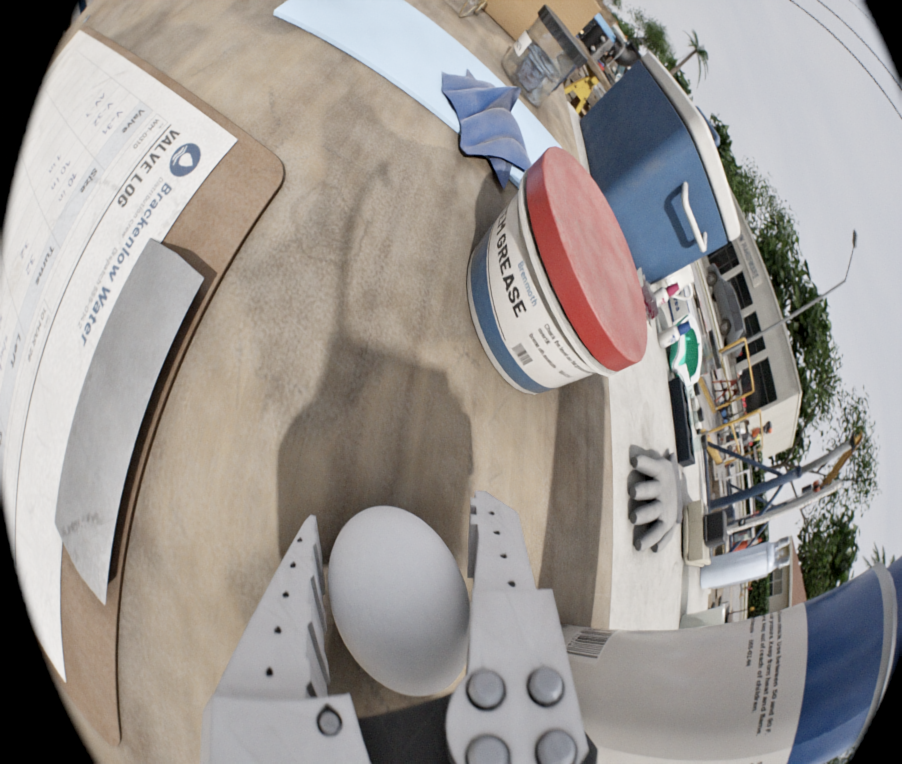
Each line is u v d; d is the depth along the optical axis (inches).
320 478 4.07
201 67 3.53
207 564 2.66
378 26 7.38
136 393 2.16
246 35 4.40
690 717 2.42
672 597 16.27
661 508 14.75
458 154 8.17
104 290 1.99
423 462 5.23
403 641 2.67
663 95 17.86
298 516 3.72
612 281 5.65
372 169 6.07
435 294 6.33
